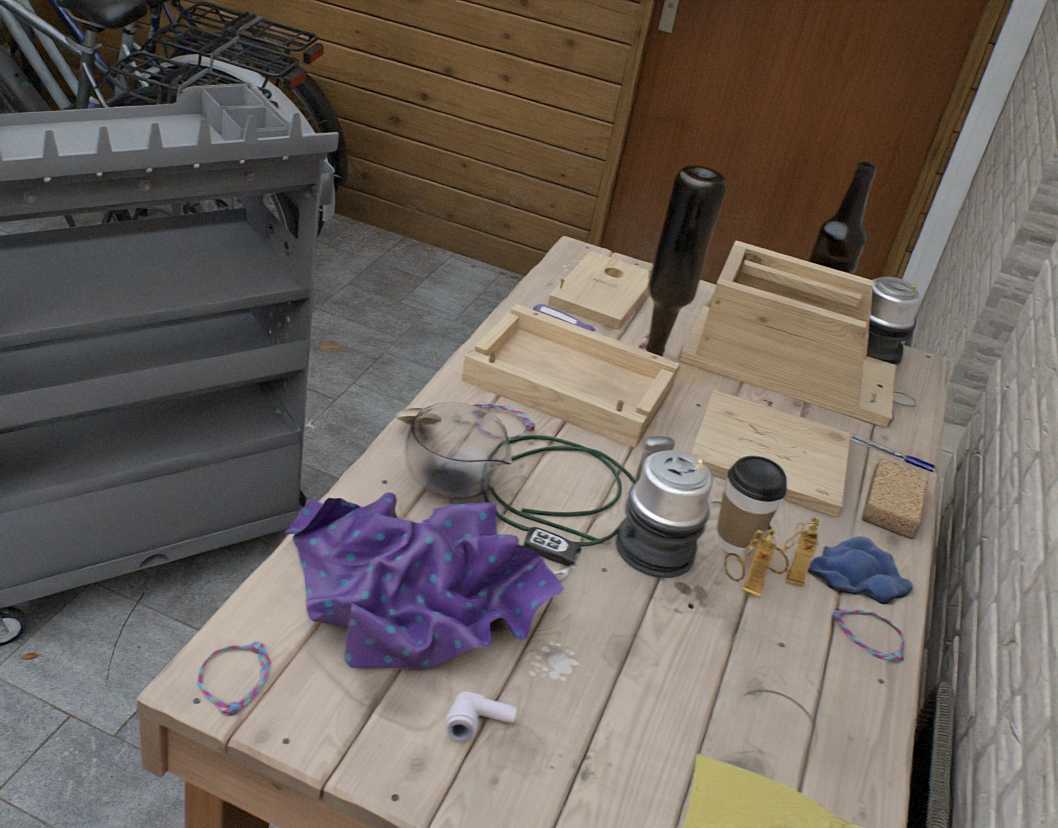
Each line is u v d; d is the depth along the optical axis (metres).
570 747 0.978
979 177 2.970
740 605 1.167
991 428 1.631
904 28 3.071
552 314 1.578
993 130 3.046
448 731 0.956
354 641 1.010
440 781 0.929
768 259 1.596
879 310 1.606
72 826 1.912
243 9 3.836
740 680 1.076
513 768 0.951
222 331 2.373
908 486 1.345
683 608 1.149
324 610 1.045
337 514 1.156
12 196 1.711
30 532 2.086
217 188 1.897
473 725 0.953
